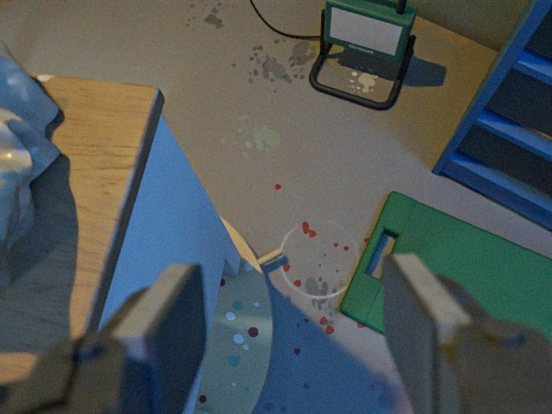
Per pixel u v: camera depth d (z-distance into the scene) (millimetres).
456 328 69
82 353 61
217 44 1188
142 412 69
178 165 471
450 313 72
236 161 1056
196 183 542
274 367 883
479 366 55
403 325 87
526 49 643
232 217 1004
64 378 58
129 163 346
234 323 875
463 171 950
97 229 327
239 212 1008
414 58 1142
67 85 377
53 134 359
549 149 757
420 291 81
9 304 310
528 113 785
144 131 357
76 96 372
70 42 1214
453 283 94
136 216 383
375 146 1054
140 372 69
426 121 1072
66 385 56
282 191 1022
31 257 322
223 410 818
